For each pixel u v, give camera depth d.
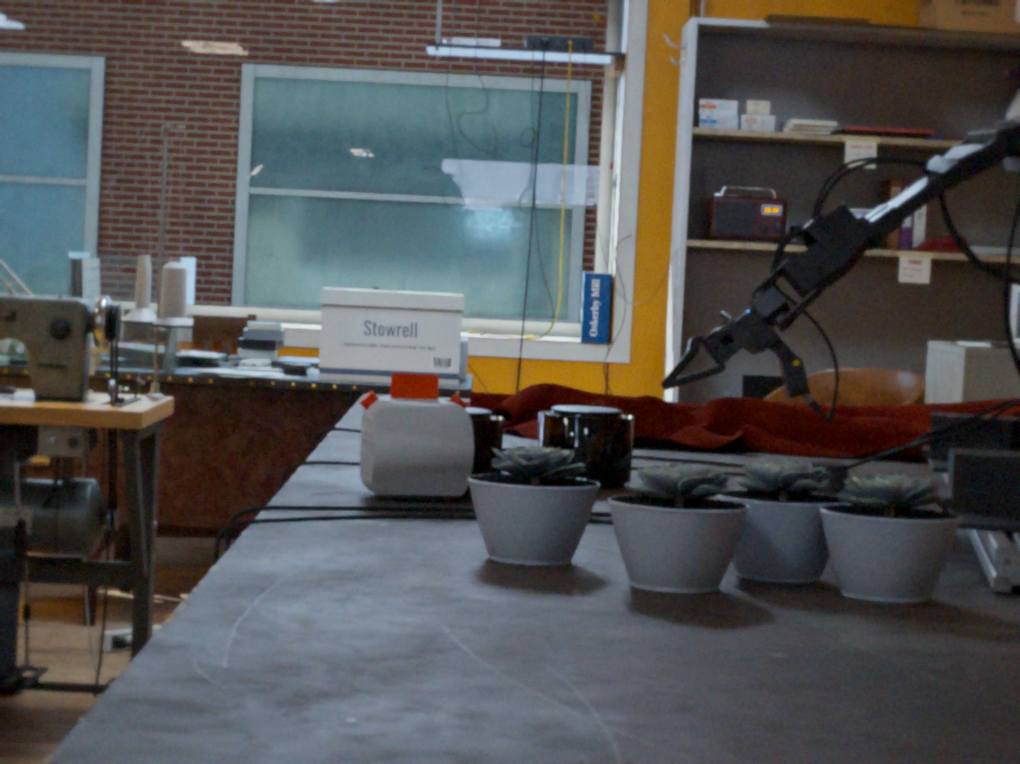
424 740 1.373
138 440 5.552
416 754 1.333
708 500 2.127
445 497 2.701
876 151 8.457
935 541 2.038
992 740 1.455
